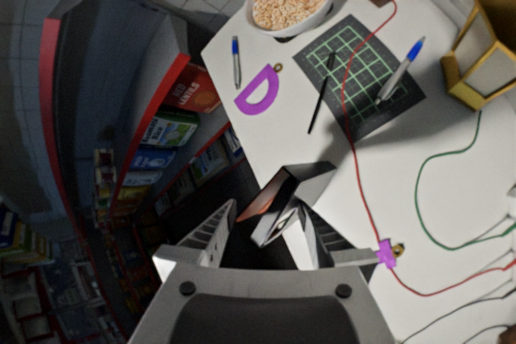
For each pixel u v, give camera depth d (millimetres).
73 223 945
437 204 168
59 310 840
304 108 274
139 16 425
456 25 112
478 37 57
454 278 138
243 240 1566
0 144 306
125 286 1522
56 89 338
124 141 690
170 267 75
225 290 54
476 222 128
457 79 122
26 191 680
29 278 650
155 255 75
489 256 104
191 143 1022
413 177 188
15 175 510
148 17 449
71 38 316
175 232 2304
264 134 319
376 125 212
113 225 1840
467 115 134
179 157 1108
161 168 1275
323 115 257
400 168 199
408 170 192
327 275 59
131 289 1529
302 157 281
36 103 392
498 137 104
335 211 254
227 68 363
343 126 239
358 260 72
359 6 198
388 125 205
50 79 213
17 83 248
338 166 249
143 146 924
